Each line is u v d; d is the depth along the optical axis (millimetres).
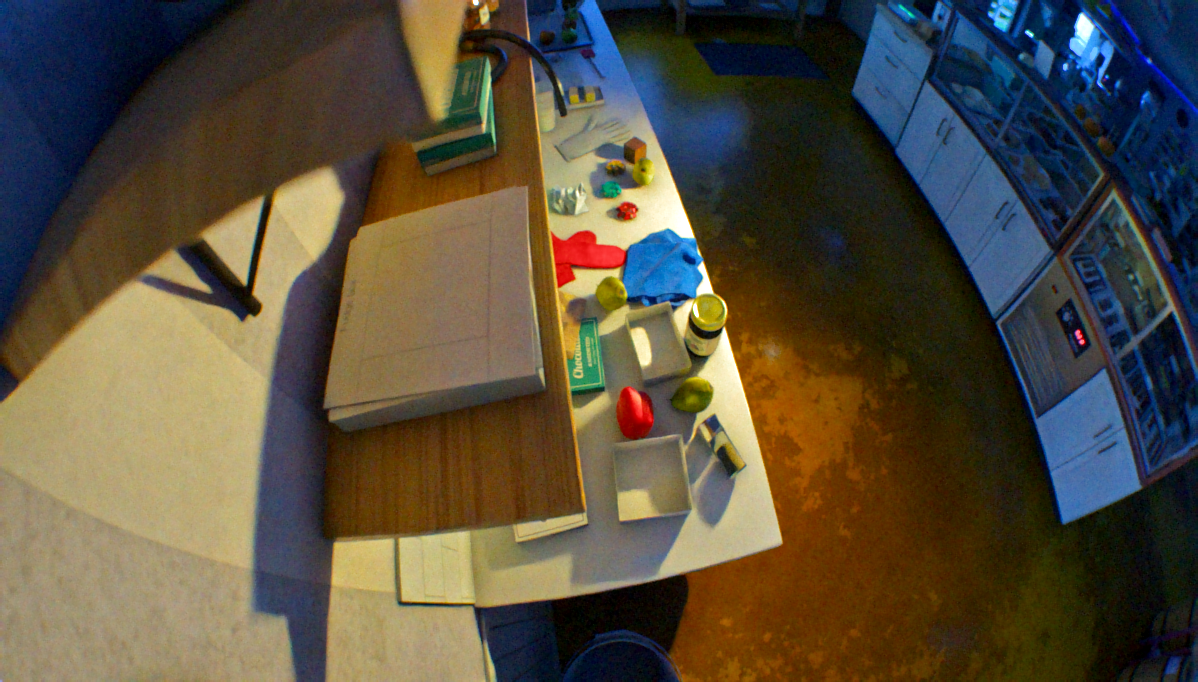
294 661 252
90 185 57
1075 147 2250
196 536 188
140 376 159
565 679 982
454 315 390
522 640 1001
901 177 2425
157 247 61
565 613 1504
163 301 184
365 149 65
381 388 363
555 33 1560
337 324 399
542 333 420
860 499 1586
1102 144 792
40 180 64
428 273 415
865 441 1690
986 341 1842
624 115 1302
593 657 1424
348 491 362
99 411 121
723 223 2255
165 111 55
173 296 194
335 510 354
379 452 377
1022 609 1200
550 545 770
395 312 398
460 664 599
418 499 357
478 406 392
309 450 354
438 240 434
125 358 147
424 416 391
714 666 1377
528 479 361
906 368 1819
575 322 934
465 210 450
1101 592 1041
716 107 2752
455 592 643
